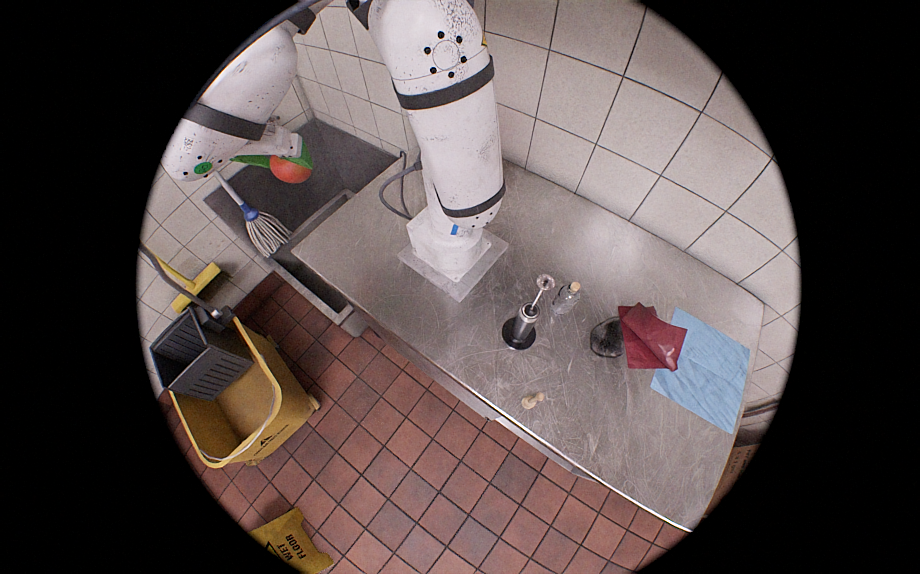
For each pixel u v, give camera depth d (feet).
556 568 3.373
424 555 3.469
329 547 3.451
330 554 3.404
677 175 1.798
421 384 4.568
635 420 1.613
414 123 0.768
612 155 1.993
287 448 4.059
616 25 1.354
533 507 3.766
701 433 1.561
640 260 2.130
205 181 3.267
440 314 1.918
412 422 4.306
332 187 5.150
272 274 5.019
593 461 1.516
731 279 2.065
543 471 3.988
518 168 2.572
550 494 3.842
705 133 1.495
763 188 1.459
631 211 2.239
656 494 1.419
